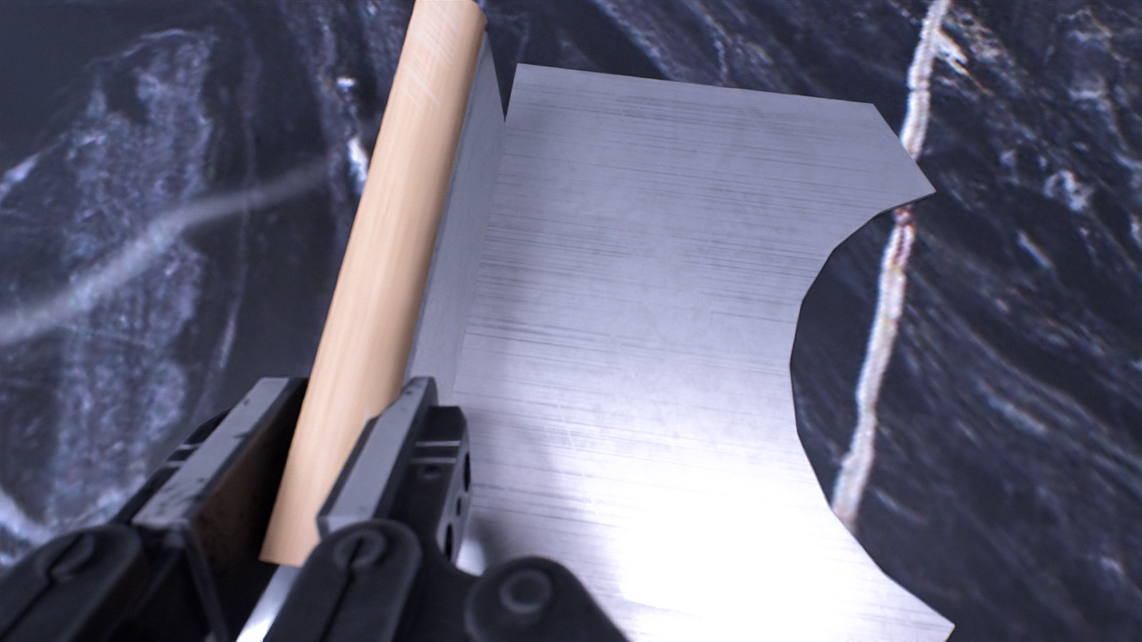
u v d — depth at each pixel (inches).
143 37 6.65
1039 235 5.96
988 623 4.92
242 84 6.47
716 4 6.81
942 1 6.83
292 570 5.03
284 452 3.94
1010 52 6.62
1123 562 5.07
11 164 6.17
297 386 4.13
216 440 3.56
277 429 3.85
